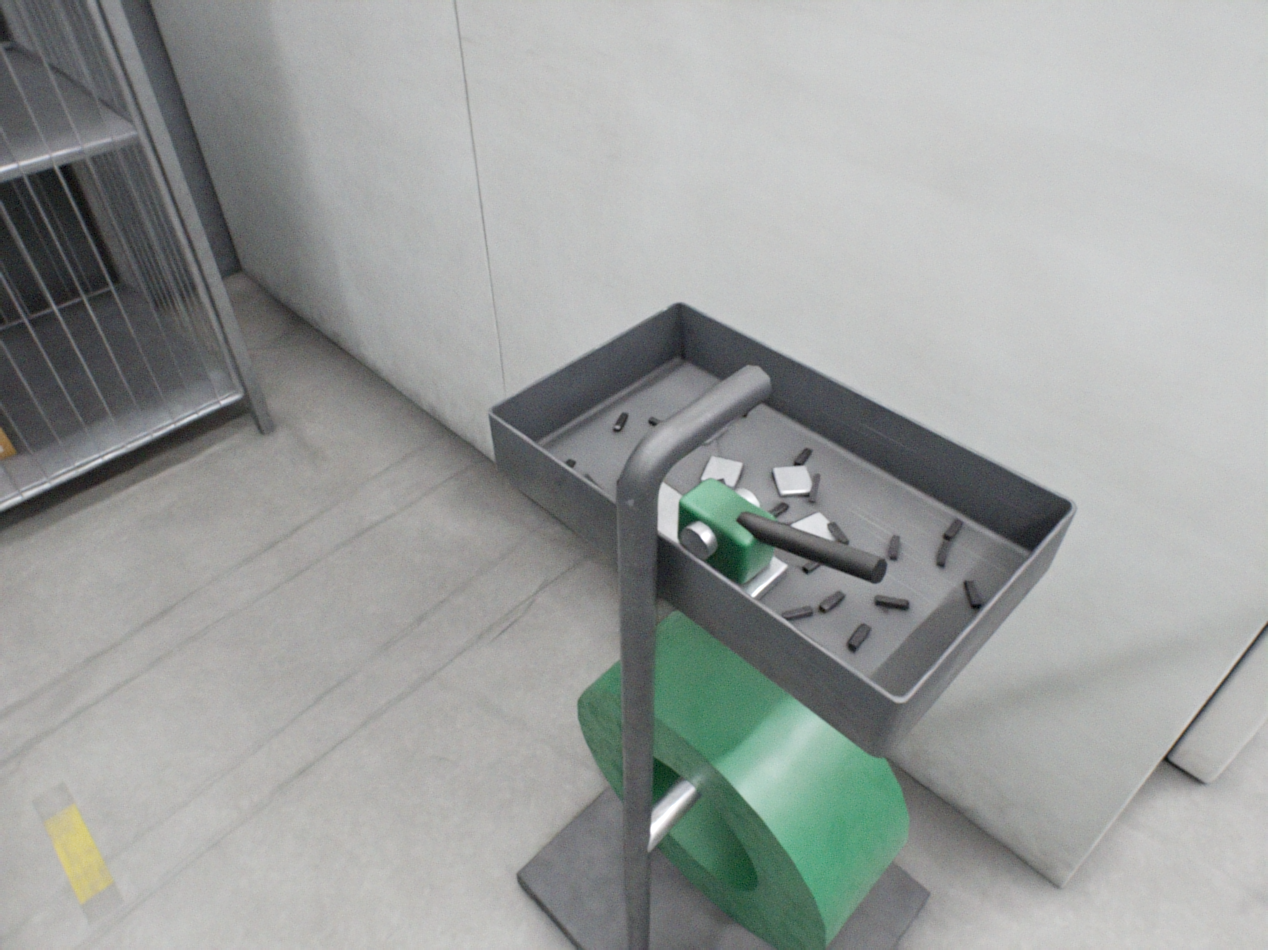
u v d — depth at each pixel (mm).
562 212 1358
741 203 1091
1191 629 934
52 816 1386
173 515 1867
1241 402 789
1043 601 1057
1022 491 678
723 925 1232
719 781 881
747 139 1037
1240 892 1292
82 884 1309
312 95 1752
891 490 756
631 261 1297
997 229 872
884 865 960
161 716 1514
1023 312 895
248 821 1377
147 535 1825
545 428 800
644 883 966
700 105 1063
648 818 870
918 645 638
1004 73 796
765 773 873
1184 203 744
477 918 1269
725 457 788
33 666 1591
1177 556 905
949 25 810
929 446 721
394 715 1512
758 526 633
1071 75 758
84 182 2146
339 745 1471
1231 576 874
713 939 1219
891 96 883
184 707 1526
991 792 1299
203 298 1784
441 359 1917
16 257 2177
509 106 1325
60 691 1552
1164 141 733
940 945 1240
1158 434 857
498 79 1312
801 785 878
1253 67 668
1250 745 1464
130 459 1998
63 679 1570
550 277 1467
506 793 1407
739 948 1210
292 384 2200
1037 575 661
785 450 795
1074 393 898
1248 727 1295
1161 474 874
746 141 1039
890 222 954
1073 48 747
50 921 1271
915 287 971
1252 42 661
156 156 1619
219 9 1860
